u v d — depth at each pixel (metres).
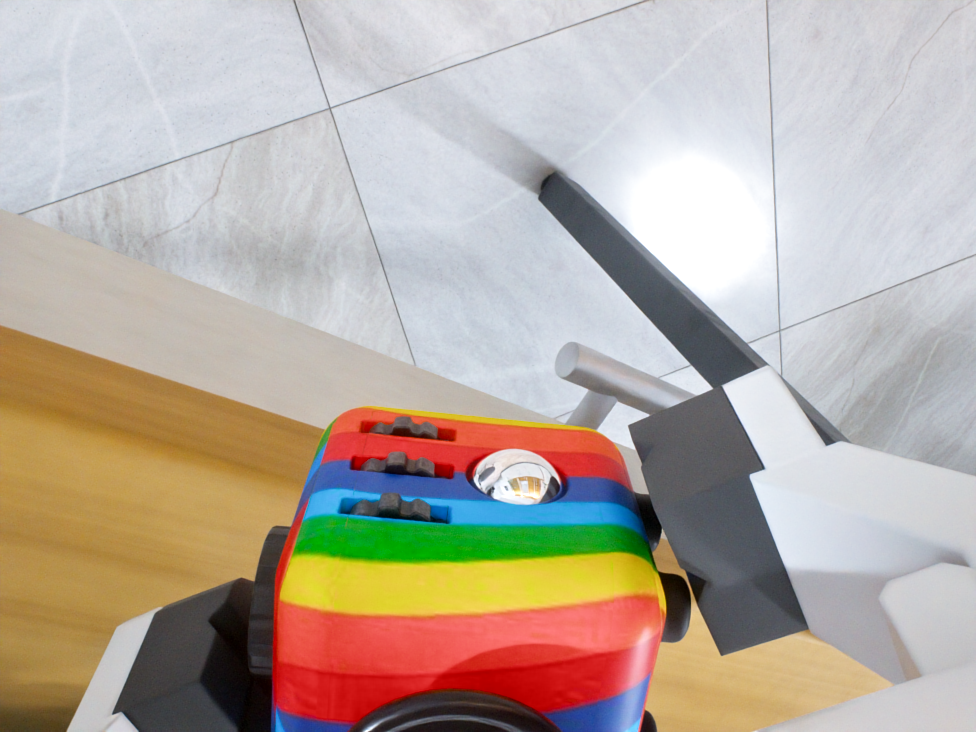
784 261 1.145
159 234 0.901
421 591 0.074
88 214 0.871
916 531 0.061
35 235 0.253
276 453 0.168
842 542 0.069
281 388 0.256
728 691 0.235
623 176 1.017
